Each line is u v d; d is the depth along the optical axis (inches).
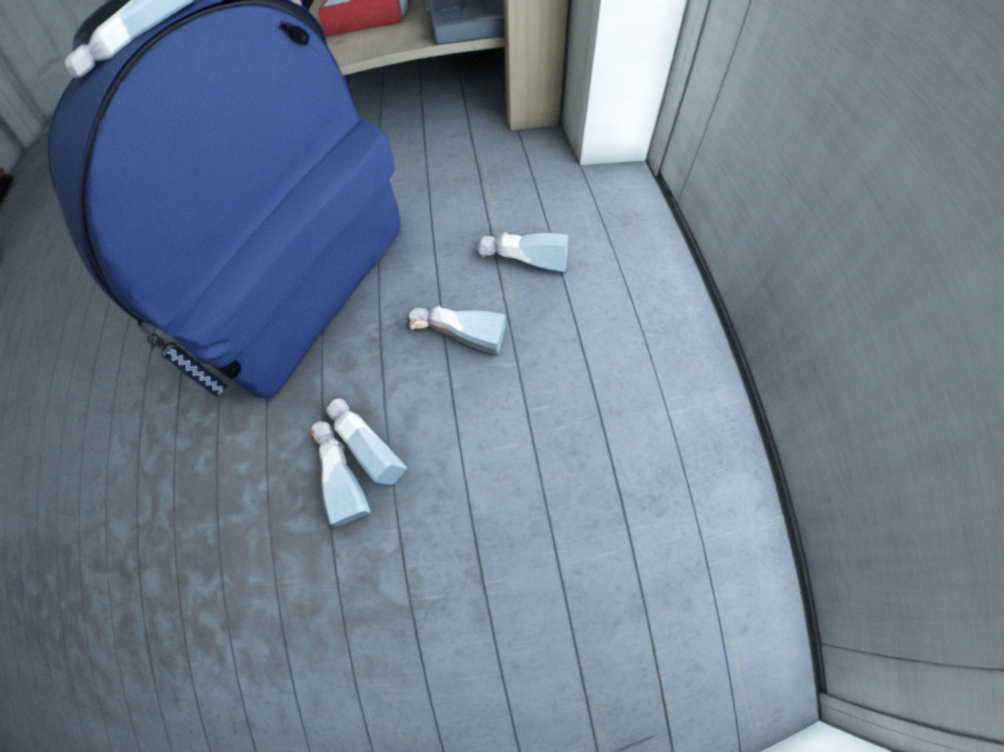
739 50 14.33
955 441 8.44
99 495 17.35
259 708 13.93
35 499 16.60
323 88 14.04
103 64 6.81
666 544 17.54
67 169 7.04
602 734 14.19
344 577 16.84
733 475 18.67
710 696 14.66
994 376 6.92
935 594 8.67
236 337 14.80
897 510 10.92
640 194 25.27
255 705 13.96
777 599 16.27
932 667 7.97
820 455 15.33
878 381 11.71
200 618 15.42
